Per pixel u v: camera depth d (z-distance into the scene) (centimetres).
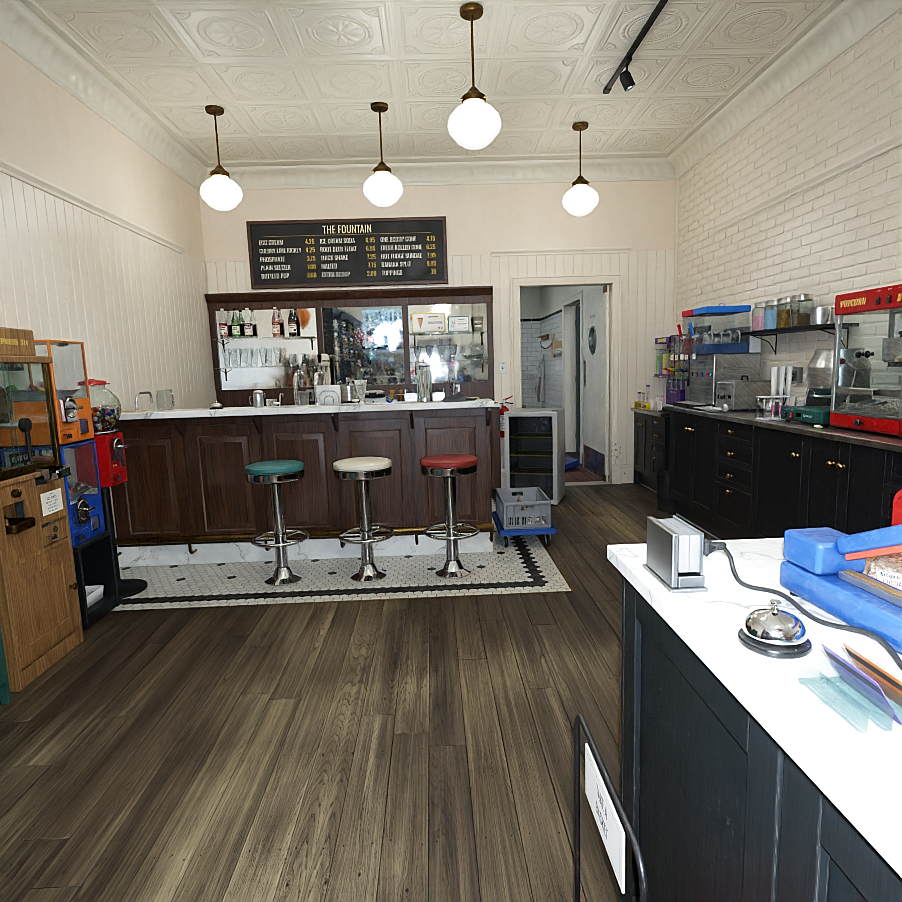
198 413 380.7
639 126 505.6
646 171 595.6
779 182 426.9
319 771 197.4
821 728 60.4
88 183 395.1
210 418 404.1
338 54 374.9
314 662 271.0
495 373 622.7
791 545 93.0
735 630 82.6
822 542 87.5
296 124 478.7
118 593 357.8
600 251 607.7
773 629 75.0
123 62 375.3
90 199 396.7
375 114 464.9
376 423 406.3
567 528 476.1
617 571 375.4
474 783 189.3
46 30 333.8
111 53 365.3
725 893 85.5
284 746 211.1
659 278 614.7
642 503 550.8
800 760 58.8
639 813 122.5
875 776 53.3
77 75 375.7
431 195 595.6
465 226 600.9
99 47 358.4
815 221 389.9
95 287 398.9
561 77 414.5
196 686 253.5
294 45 362.1
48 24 332.7
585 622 303.5
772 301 414.0
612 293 614.8
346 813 178.3
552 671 256.4
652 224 606.9
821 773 55.6
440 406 385.3
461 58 383.2
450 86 422.2
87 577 341.3
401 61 385.3
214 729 222.5
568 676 251.9
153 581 384.5
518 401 626.1
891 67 321.8
